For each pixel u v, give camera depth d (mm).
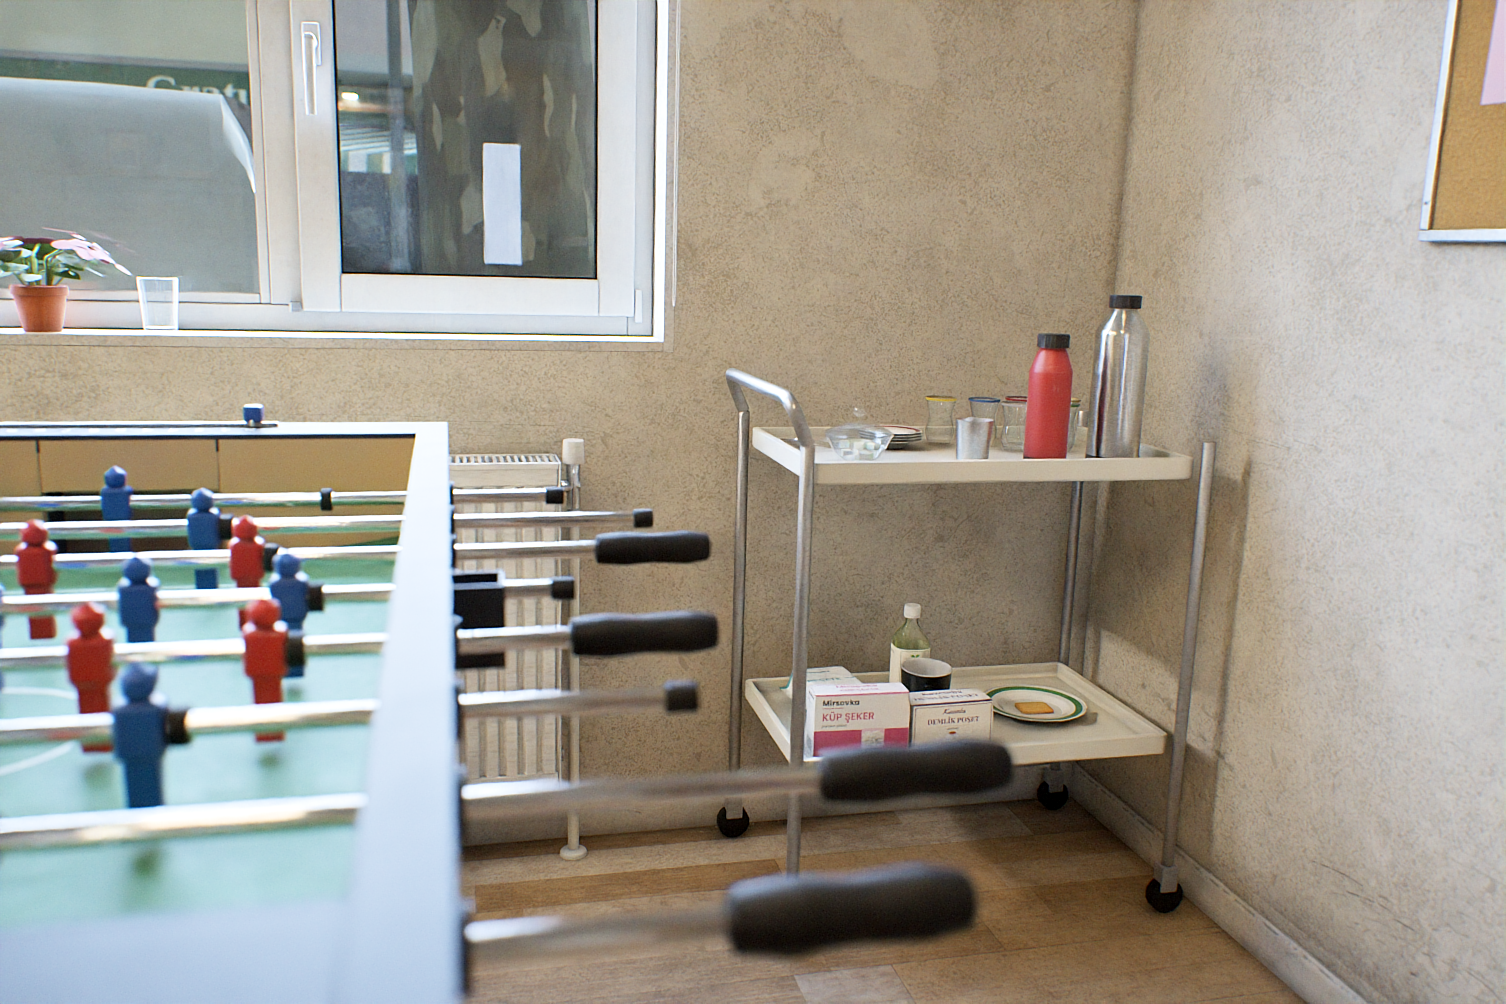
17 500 1425
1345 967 1855
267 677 938
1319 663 1897
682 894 2192
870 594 2459
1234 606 2100
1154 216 2314
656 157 2292
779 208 2264
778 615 2420
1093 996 1921
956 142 2319
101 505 1444
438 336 2210
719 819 2398
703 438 2315
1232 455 2098
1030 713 2259
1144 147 2342
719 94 2199
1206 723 2185
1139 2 2349
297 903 447
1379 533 1769
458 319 2283
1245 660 2074
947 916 586
